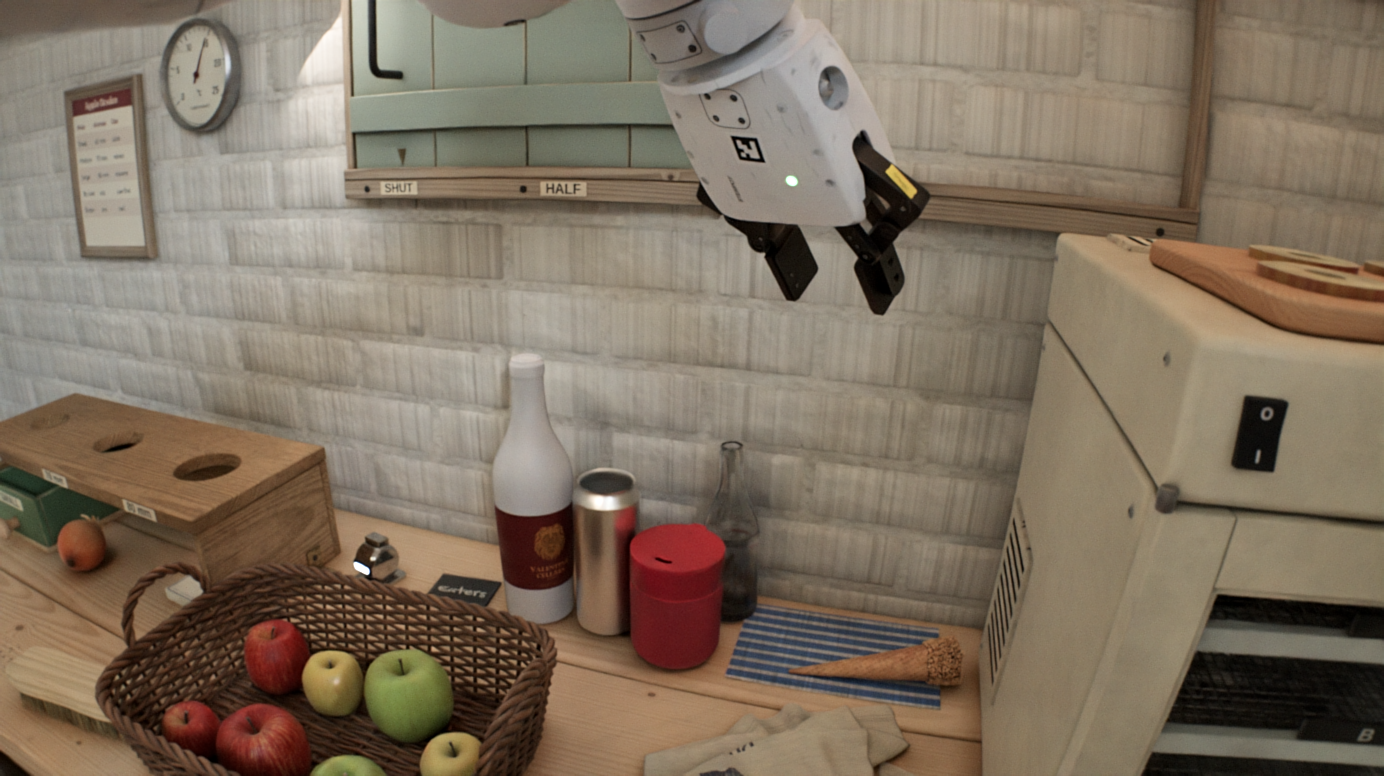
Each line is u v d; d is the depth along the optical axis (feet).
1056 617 1.437
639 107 2.299
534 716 1.920
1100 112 1.971
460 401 2.989
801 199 1.254
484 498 3.100
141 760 1.810
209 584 2.141
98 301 3.604
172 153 3.107
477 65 2.458
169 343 3.481
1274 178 1.842
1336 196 1.788
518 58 2.407
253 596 2.295
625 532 2.424
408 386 3.045
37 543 2.809
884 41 2.109
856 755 1.952
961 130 2.129
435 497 3.185
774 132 1.156
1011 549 2.036
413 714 1.935
